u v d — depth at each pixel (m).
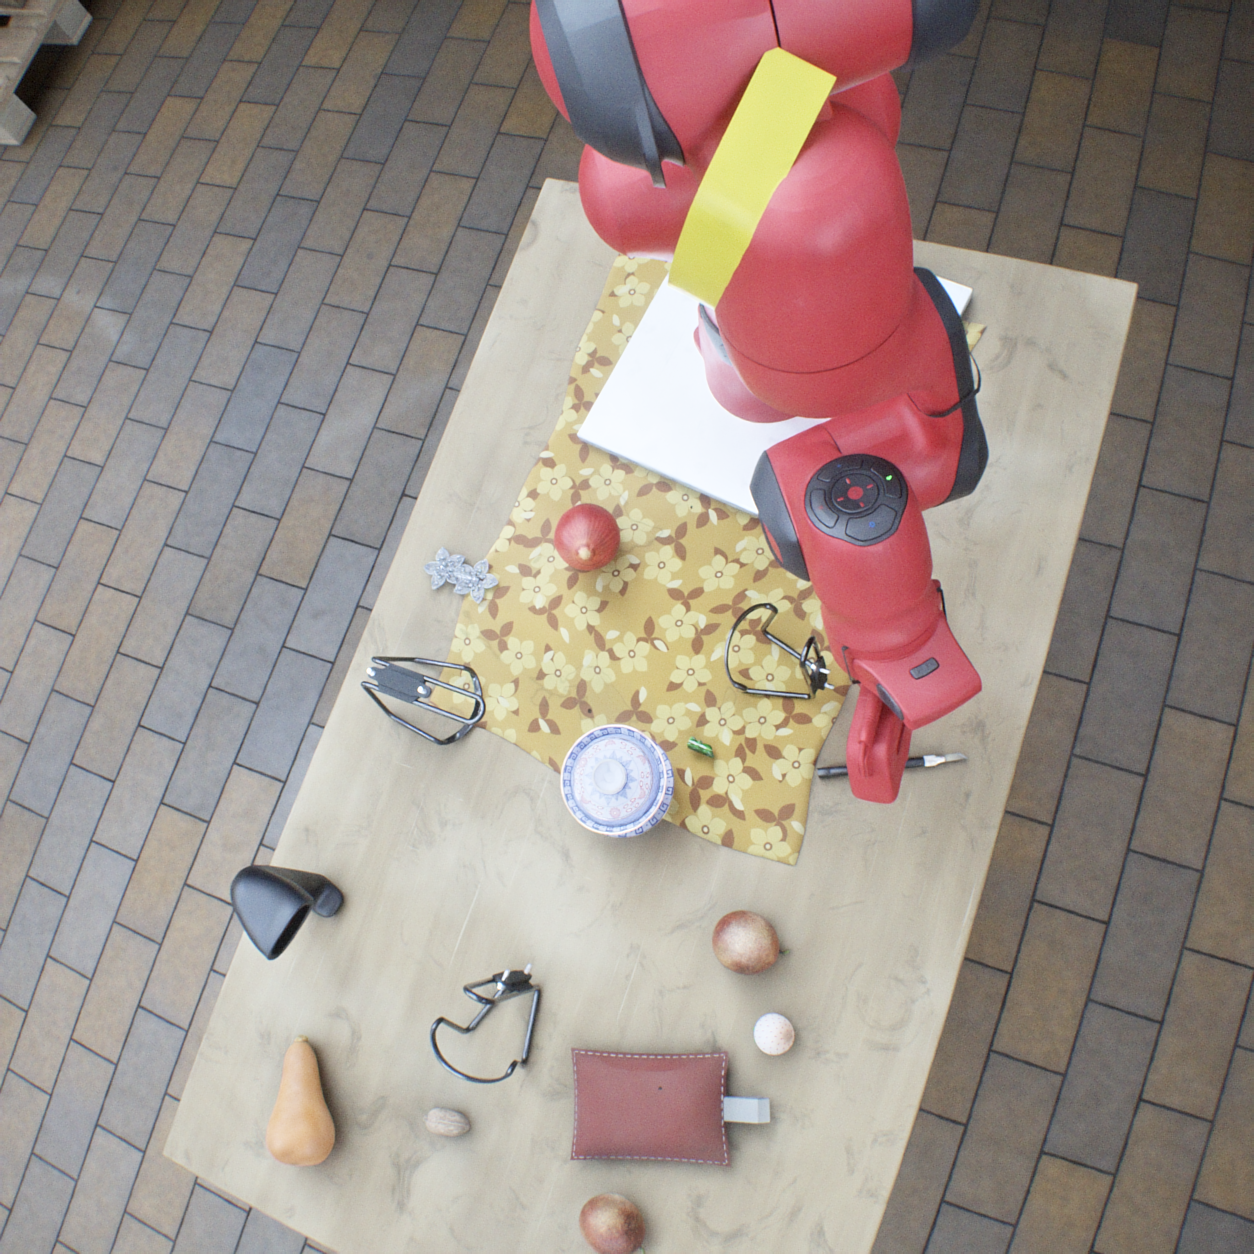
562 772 0.990
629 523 1.124
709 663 1.062
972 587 1.025
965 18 0.461
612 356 1.183
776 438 1.096
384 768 1.111
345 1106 1.024
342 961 1.064
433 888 1.064
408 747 1.111
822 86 0.459
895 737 0.817
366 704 1.136
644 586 1.100
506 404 1.198
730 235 0.489
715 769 1.032
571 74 0.468
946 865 0.962
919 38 0.463
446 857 1.070
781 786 1.013
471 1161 0.984
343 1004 1.052
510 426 1.189
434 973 1.040
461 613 1.138
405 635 1.148
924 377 0.632
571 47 0.459
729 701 1.047
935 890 0.959
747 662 1.054
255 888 0.938
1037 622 1.003
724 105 0.474
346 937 1.070
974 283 1.111
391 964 1.052
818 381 0.566
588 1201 0.917
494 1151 0.982
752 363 0.571
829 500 0.702
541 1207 0.959
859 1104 0.924
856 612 0.738
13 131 2.656
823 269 0.488
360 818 1.102
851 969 0.956
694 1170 0.939
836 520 0.694
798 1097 0.937
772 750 1.024
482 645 1.123
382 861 1.084
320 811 1.114
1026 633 1.002
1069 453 1.039
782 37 0.452
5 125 2.626
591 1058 0.966
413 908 1.063
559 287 1.224
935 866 0.964
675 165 0.762
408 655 1.140
